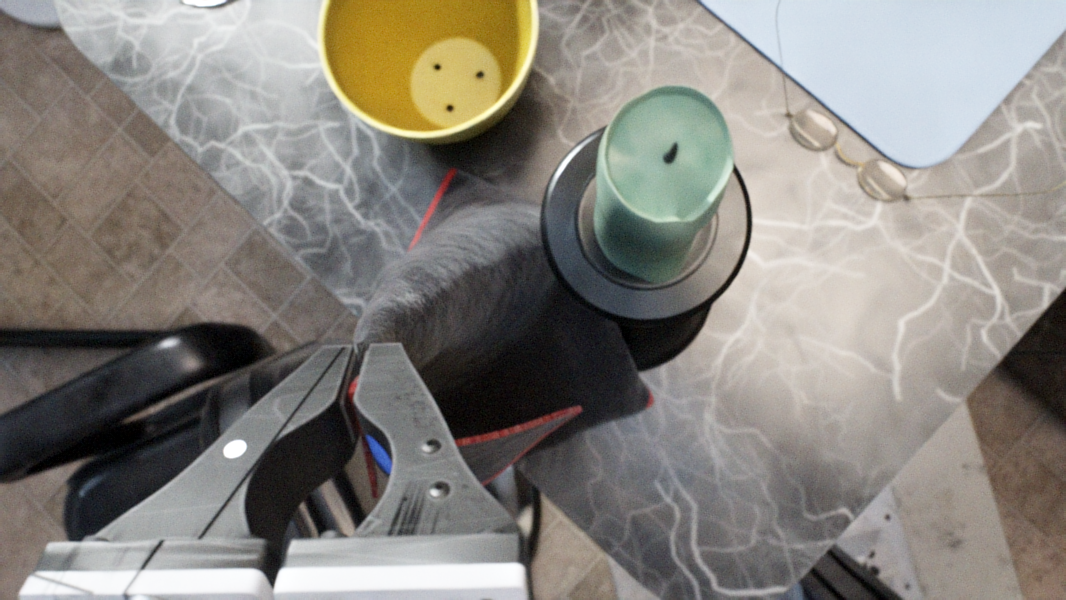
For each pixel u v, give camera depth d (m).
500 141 0.382
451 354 0.262
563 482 0.369
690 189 0.134
